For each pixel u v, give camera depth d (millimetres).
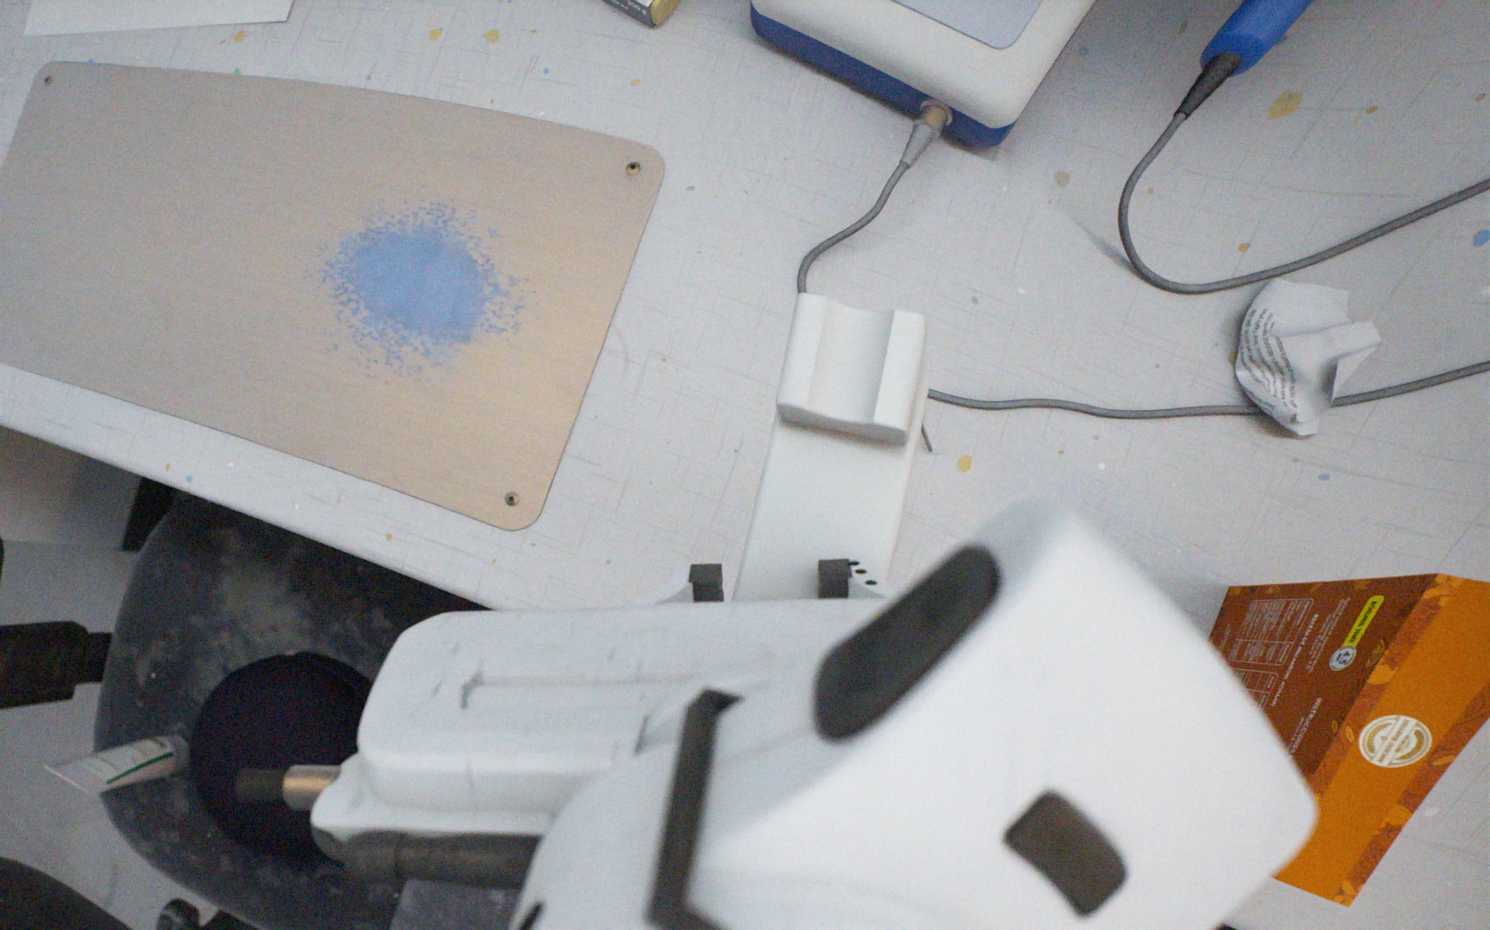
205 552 905
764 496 285
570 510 498
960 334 422
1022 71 347
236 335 544
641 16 439
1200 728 94
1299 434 366
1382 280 357
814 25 383
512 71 474
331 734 786
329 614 867
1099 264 392
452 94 486
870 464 268
